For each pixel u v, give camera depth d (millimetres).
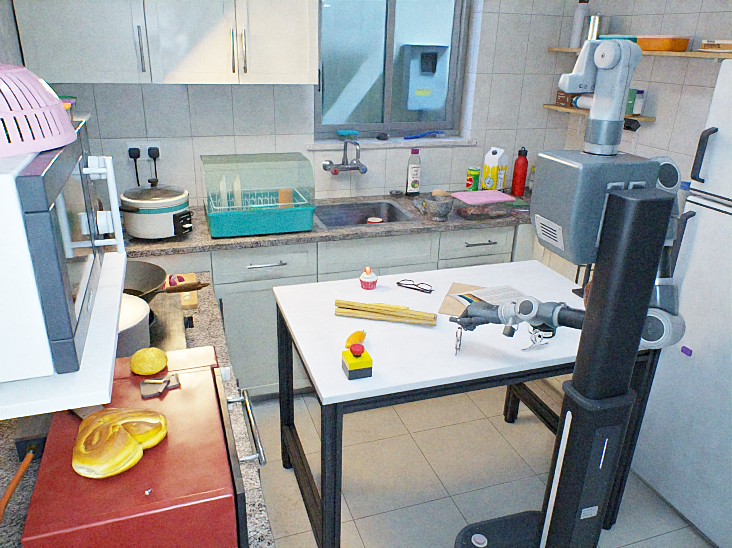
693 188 1916
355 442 2499
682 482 2082
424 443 2505
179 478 856
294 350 2652
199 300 2089
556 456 1366
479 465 2384
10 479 1231
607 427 1278
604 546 2015
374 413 2697
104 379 699
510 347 1706
